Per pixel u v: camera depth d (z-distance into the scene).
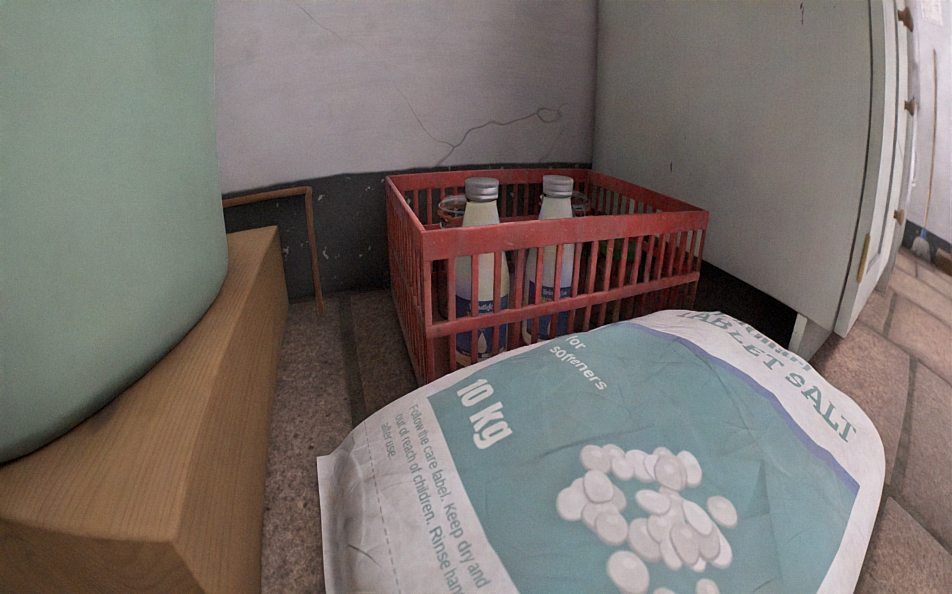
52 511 0.076
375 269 0.646
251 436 0.265
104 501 0.102
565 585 0.137
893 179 0.364
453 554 0.171
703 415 0.209
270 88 0.480
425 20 0.547
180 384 0.194
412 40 0.550
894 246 0.603
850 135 0.263
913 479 0.184
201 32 0.224
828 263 0.319
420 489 0.206
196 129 0.240
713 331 0.297
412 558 0.174
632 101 0.623
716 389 0.225
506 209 0.716
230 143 0.476
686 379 0.239
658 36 0.531
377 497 0.209
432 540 0.179
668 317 0.358
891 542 0.147
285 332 0.506
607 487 0.184
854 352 0.436
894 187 0.401
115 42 0.125
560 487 0.190
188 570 0.113
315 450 0.323
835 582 0.103
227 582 0.145
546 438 0.222
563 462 0.203
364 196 0.600
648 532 0.152
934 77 0.832
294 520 0.253
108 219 0.148
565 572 0.142
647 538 0.150
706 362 0.253
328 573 0.209
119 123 0.146
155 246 0.194
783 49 0.327
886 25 0.184
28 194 0.084
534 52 0.642
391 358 0.467
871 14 0.190
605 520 0.164
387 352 0.478
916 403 0.280
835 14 0.238
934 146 0.955
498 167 0.684
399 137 0.595
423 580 0.161
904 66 0.361
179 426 0.163
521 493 0.194
